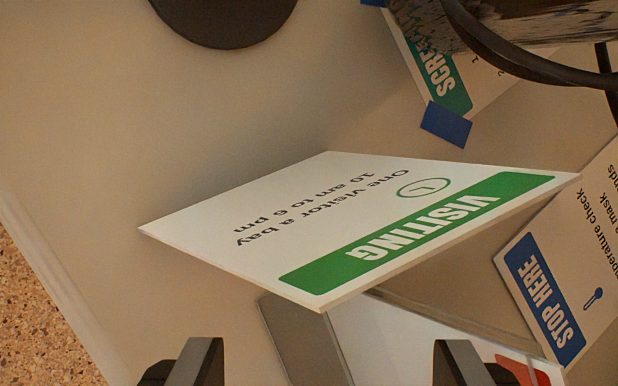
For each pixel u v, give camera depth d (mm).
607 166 659
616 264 677
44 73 427
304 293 291
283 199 431
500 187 347
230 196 472
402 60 546
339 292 283
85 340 460
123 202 456
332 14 514
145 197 462
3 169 421
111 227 454
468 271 595
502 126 598
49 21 425
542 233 628
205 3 463
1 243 1125
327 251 329
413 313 415
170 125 466
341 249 326
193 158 475
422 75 555
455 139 575
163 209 469
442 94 566
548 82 508
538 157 621
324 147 521
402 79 547
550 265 636
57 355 1181
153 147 462
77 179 441
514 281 618
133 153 456
